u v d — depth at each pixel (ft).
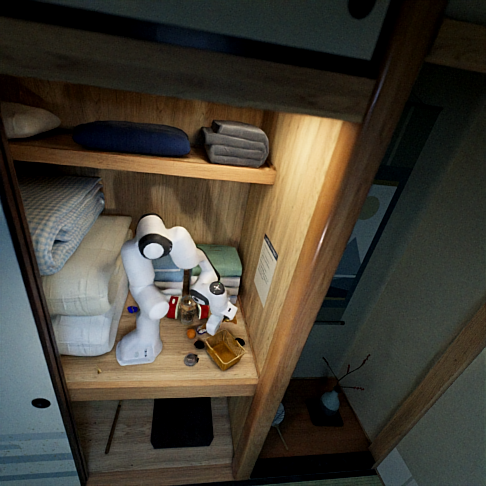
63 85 4.225
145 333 3.974
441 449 4.202
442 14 1.732
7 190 2.055
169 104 4.509
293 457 5.216
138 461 5.073
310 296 2.845
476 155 3.939
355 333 6.130
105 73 1.703
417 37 1.772
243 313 5.268
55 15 1.574
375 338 5.673
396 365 5.110
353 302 5.617
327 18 1.718
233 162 3.846
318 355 6.394
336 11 1.705
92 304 3.452
